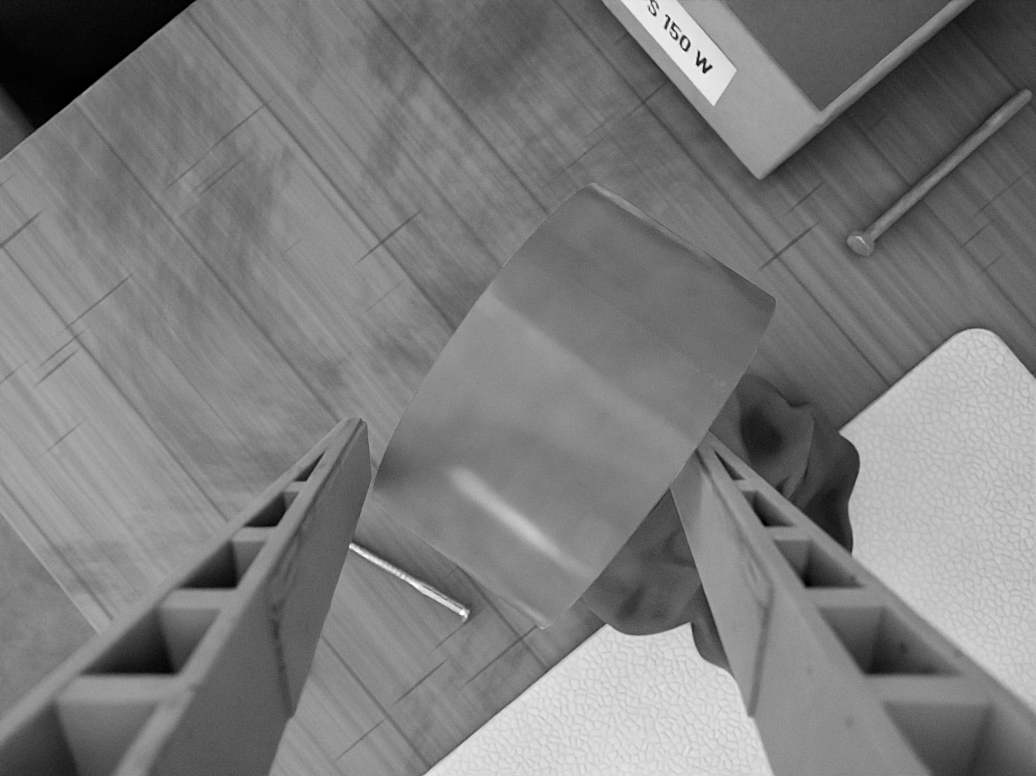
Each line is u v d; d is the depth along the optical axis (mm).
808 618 85
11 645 1184
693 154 321
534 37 323
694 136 321
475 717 311
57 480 316
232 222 320
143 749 67
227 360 318
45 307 319
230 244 320
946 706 73
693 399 128
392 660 312
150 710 74
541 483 131
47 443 317
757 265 319
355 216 320
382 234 320
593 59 323
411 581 308
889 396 313
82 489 316
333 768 311
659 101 322
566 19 323
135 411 317
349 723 311
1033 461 311
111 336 318
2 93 726
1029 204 319
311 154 321
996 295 318
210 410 317
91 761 77
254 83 323
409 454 139
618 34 323
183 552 315
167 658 91
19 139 1217
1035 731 68
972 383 313
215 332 318
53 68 836
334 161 321
